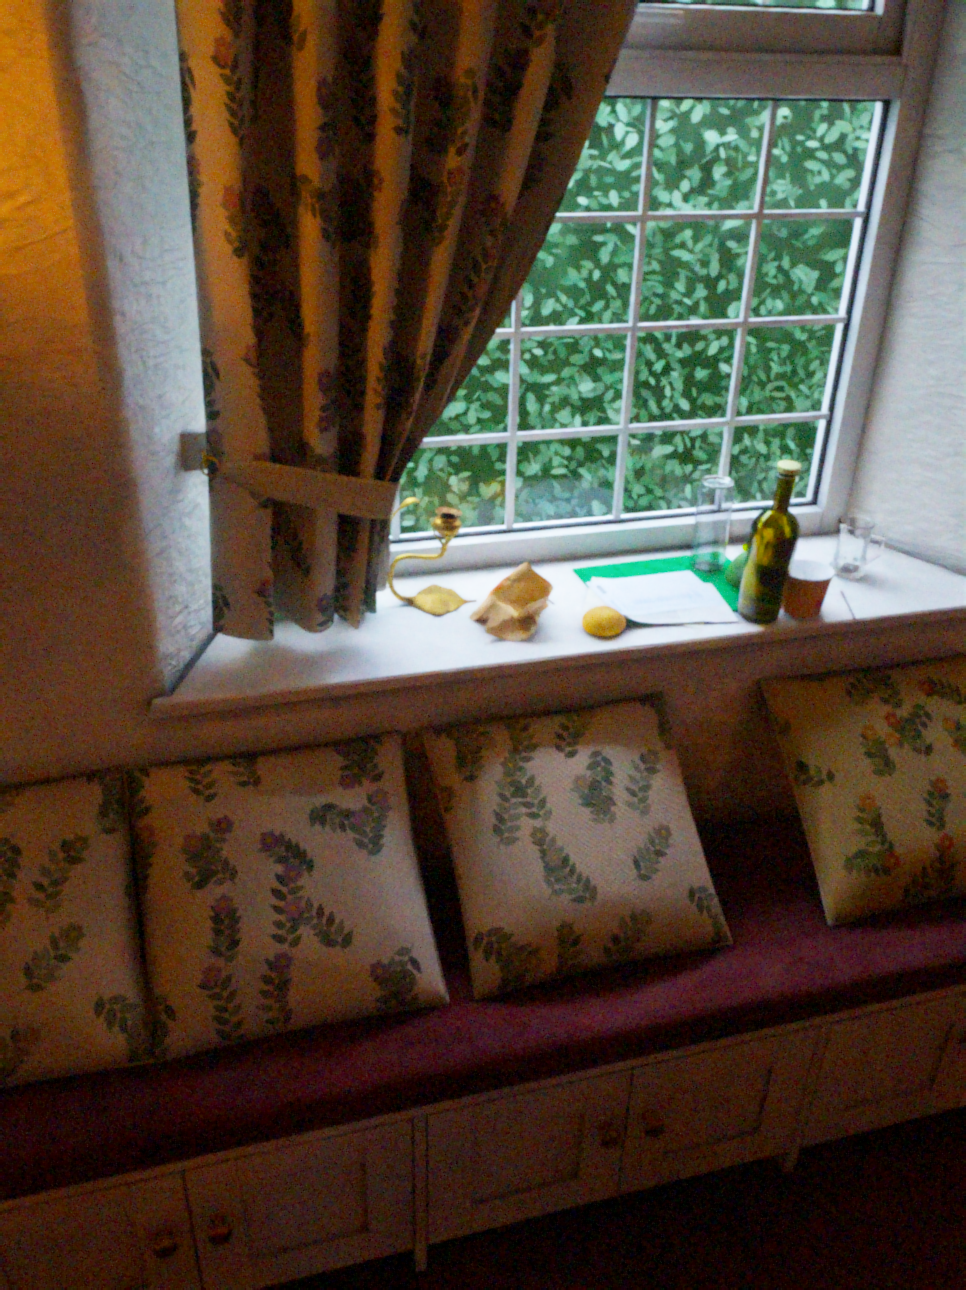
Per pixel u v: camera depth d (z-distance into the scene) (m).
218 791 1.622
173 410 1.564
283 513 1.677
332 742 1.737
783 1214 1.825
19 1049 1.453
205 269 1.438
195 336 1.609
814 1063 1.754
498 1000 1.632
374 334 1.505
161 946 1.544
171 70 1.450
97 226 1.304
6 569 1.459
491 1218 1.711
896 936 1.776
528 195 1.516
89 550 1.478
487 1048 1.560
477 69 1.360
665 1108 1.700
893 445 2.095
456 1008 1.616
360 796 1.660
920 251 1.940
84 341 1.352
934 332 1.967
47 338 1.338
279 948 1.551
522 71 1.400
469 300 1.531
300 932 1.562
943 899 1.854
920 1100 1.898
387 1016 1.604
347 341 1.556
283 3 1.301
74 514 1.448
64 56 1.208
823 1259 1.758
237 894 1.564
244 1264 1.595
